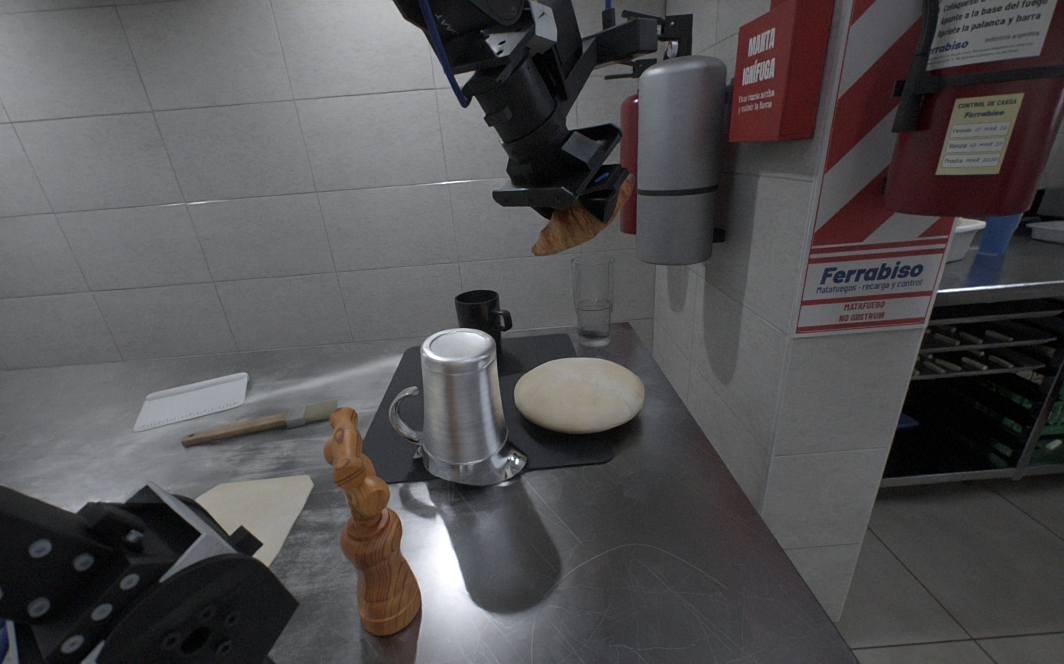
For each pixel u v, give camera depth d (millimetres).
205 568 201
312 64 1363
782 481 973
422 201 1527
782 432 923
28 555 170
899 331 842
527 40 343
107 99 1382
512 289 1657
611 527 432
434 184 1507
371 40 1344
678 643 329
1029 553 1300
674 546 407
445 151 1469
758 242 923
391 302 1662
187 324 1670
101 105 1387
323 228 1551
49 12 1293
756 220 924
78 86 1366
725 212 1058
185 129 1420
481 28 328
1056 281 1001
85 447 631
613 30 401
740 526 422
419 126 1438
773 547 398
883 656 1079
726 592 363
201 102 1392
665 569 386
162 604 189
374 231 1561
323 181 1492
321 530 456
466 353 451
